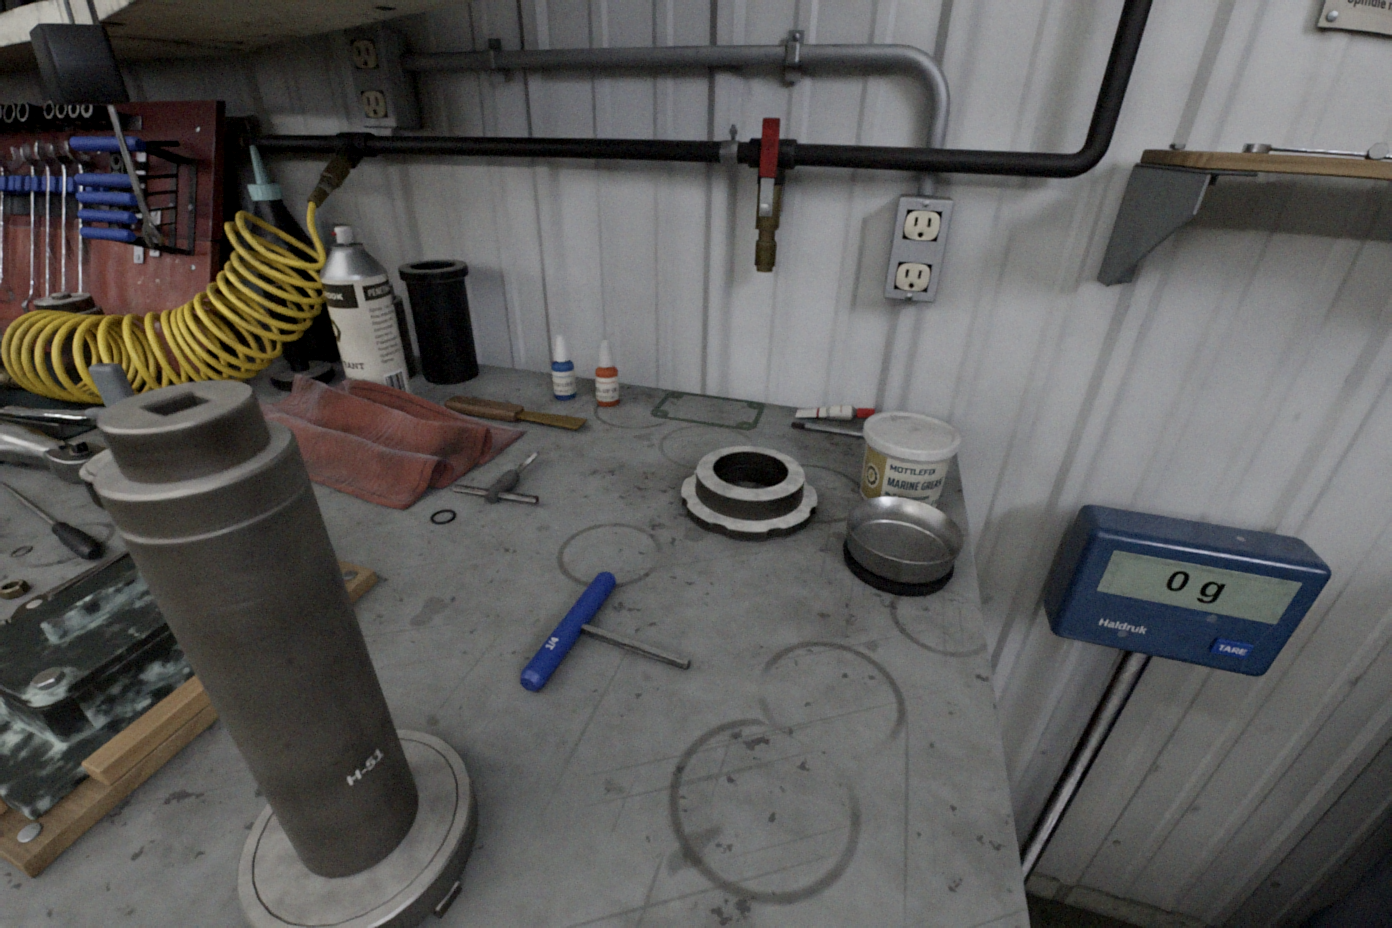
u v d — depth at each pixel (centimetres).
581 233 76.3
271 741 20.2
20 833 26.7
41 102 92.2
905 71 58.5
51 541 48.2
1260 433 63.2
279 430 18.9
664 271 75.1
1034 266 62.9
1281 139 52.3
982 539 78.8
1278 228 55.2
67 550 47.2
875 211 65.1
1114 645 66.9
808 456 63.9
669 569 47.1
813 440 67.2
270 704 19.4
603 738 33.8
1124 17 48.5
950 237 64.0
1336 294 56.0
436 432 61.8
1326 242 54.6
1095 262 61.0
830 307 71.3
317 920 23.1
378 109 70.9
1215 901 95.7
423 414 68.0
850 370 74.0
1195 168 44.3
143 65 84.2
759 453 56.8
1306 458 63.0
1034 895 107.0
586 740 33.6
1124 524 62.5
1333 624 70.2
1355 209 52.8
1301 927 76.8
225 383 18.1
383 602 43.0
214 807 29.6
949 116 58.5
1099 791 92.5
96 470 51.8
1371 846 82.3
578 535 50.7
